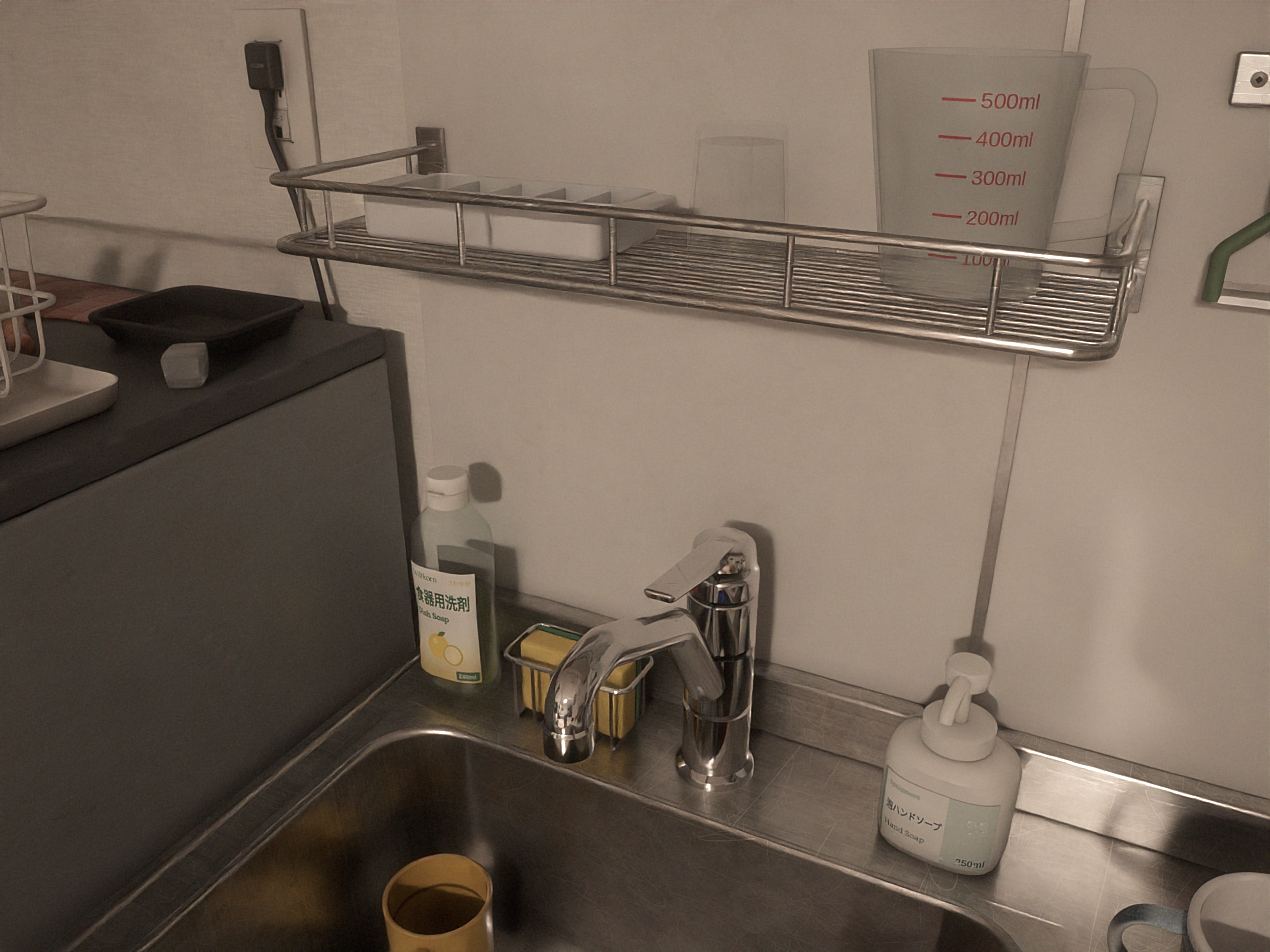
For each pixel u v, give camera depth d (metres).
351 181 0.811
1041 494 0.646
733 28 0.626
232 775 0.751
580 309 0.751
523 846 0.812
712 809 0.724
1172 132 0.541
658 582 0.612
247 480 0.710
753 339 0.697
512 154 0.729
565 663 0.521
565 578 0.854
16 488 0.559
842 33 0.598
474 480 0.860
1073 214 0.578
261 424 0.712
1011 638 0.691
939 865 0.669
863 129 0.613
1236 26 0.510
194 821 0.725
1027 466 0.643
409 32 0.730
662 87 0.661
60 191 0.976
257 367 0.725
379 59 0.757
